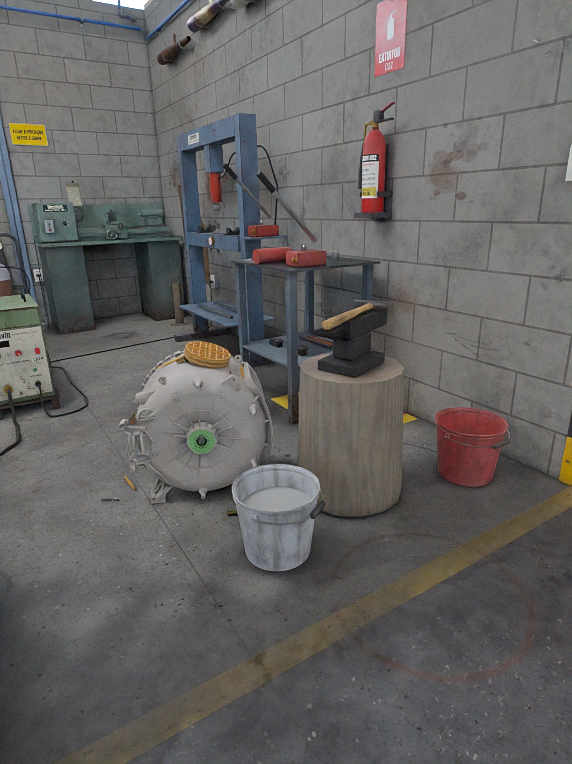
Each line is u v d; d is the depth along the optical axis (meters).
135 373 3.439
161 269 4.913
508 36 1.829
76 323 4.627
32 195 4.619
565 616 1.349
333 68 2.652
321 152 2.874
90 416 2.736
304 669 1.213
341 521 1.777
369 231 2.662
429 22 2.100
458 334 2.291
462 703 1.121
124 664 1.237
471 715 1.095
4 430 2.586
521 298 1.988
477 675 1.187
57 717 1.111
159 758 1.024
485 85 1.942
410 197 2.374
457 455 1.933
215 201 3.553
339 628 1.327
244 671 1.210
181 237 4.901
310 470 1.814
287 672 1.206
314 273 3.169
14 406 2.734
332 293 3.049
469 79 1.995
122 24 4.627
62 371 3.519
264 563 1.532
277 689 1.164
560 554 1.585
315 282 3.179
